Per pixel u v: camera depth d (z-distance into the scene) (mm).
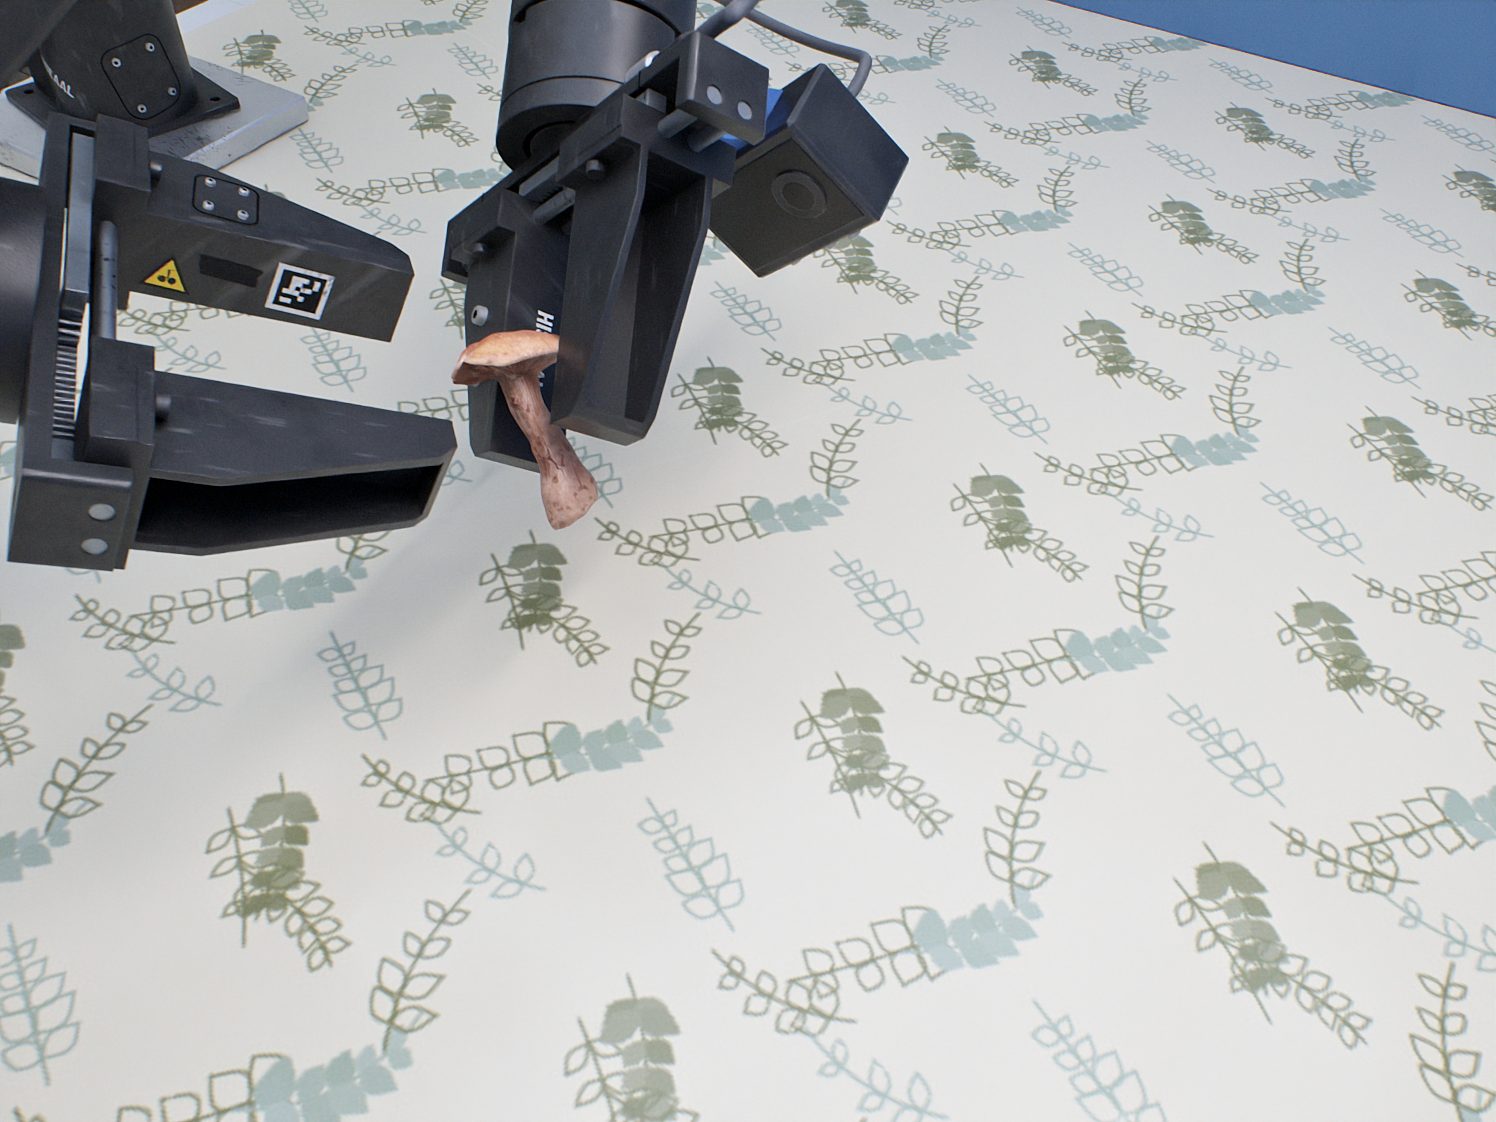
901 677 469
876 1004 381
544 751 438
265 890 396
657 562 503
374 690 452
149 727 436
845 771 439
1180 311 645
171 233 342
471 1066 362
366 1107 352
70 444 291
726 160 365
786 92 432
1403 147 782
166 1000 370
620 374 371
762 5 879
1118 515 536
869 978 386
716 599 491
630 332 375
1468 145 788
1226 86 828
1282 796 441
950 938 397
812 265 657
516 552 503
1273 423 585
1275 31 849
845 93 427
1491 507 552
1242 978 393
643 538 512
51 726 434
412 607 480
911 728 453
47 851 402
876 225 687
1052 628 490
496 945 387
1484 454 578
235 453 287
